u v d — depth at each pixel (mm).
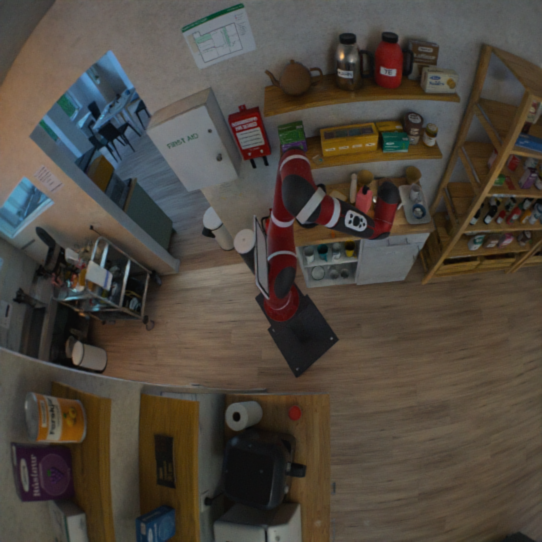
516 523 964
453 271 1866
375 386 1894
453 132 1095
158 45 750
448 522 1292
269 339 2251
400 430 1719
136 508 537
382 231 855
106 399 345
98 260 1927
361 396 1897
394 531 1417
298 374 2072
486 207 1298
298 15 702
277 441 943
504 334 1682
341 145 1114
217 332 2398
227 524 784
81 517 252
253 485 819
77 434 301
